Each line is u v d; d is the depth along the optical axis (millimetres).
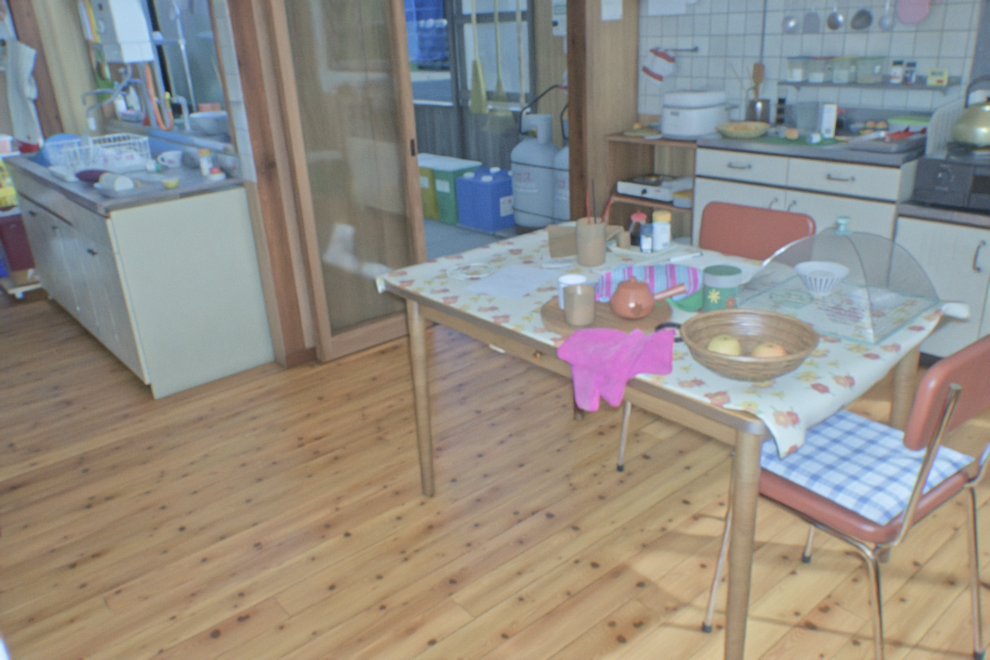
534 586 2012
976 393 1392
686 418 1527
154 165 3411
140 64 3608
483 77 5411
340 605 1985
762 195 3337
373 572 2097
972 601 1685
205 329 3221
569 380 3115
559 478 2469
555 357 1776
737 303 1703
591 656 1785
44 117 4224
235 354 3335
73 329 3968
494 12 5126
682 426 2729
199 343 3220
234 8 2854
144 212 2949
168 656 1855
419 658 1807
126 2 3409
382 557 2153
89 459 2739
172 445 2800
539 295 1970
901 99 3321
